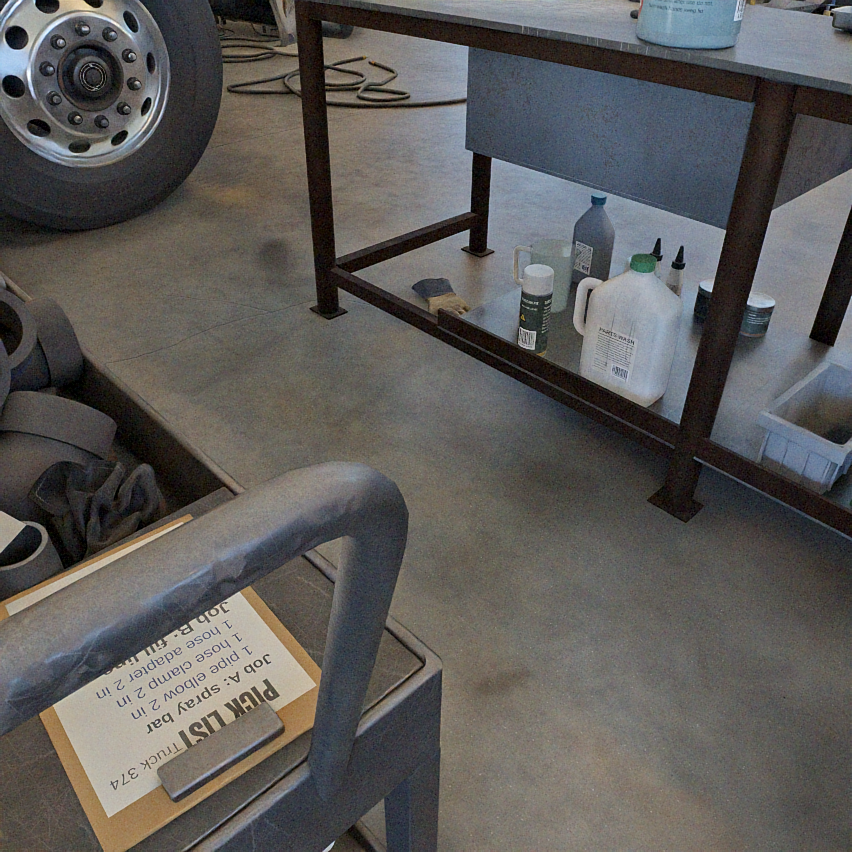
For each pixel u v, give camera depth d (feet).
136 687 1.685
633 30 4.111
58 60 7.447
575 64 4.090
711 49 3.676
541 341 5.405
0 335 2.896
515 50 4.335
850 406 4.728
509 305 6.166
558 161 4.622
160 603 0.665
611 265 6.829
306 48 5.659
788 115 3.411
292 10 9.078
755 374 5.351
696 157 3.964
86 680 0.638
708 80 3.598
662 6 3.614
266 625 1.835
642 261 4.608
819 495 4.077
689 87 3.682
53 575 1.975
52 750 1.569
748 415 4.938
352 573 0.989
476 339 5.611
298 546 0.759
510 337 5.740
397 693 1.695
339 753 1.431
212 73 8.758
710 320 4.103
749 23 4.495
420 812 2.081
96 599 0.642
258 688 1.691
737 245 3.809
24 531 2.039
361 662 1.160
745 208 3.697
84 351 2.898
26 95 7.449
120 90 7.992
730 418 4.908
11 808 1.463
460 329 5.697
